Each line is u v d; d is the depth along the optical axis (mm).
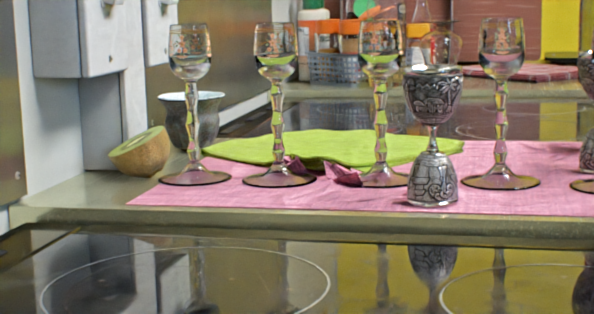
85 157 928
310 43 1742
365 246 676
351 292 576
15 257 670
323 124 1280
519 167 887
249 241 698
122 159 865
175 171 920
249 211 746
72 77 822
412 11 1967
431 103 717
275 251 670
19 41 806
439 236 695
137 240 710
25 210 787
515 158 933
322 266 631
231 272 623
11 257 671
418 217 713
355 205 752
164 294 582
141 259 659
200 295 578
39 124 842
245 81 1471
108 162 923
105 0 835
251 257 656
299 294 574
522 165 896
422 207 737
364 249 669
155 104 1099
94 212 773
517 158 932
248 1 1482
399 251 661
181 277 615
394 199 769
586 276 594
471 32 1947
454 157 948
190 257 661
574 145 997
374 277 604
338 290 580
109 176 904
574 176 840
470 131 1185
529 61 2064
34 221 787
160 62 978
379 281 595
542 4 2090
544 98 1492
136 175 879
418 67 753
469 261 633
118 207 772
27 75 820
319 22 1675
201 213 752
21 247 697
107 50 850
